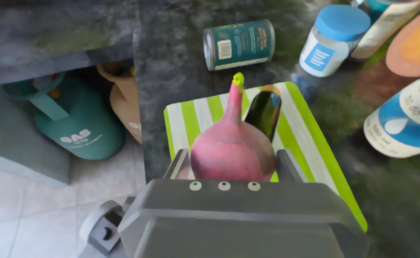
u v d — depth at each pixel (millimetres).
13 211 1088
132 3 485
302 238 85
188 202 104
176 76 380
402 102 234
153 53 409
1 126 769
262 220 94
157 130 332
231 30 330
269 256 80
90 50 424
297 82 362
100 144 1004
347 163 295
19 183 1155
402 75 359
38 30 461
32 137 917
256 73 375
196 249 85
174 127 329
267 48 337
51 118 800
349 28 289
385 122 254
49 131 842
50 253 991
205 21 444
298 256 78
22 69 426
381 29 320
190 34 428
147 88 371
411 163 291
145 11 469
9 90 699
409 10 300
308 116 327
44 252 994
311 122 322
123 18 462
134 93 761
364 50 354
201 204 102
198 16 452
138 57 406
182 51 408
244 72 377
